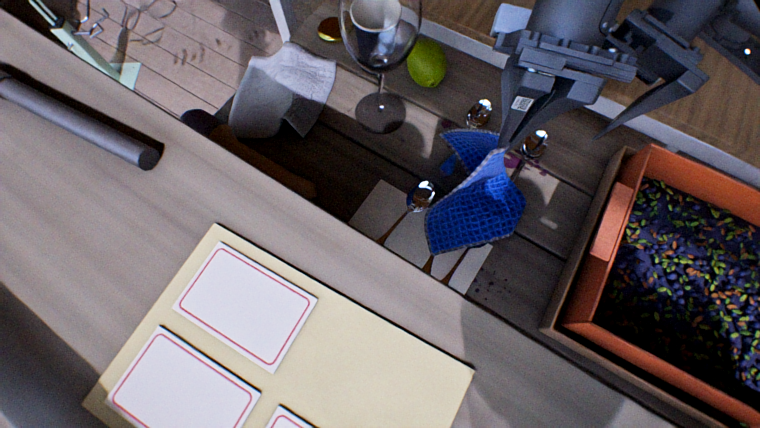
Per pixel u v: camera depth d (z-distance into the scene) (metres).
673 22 0.313
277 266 0.136
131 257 0.140
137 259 0.140
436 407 0.119
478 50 0.532
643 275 0.393
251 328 0.127
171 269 0.138
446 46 1.513
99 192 0.150
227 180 0.152
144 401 0.119
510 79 0.288
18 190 0.151
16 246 0.142
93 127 0.149
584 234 0.415
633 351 0.331
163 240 0.143
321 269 0.138
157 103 1.432
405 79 0.523
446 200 0.409
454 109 0.503
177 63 1.502
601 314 0.380
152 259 0.140
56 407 0.121
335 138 0.489
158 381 0.121
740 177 0.466
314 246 0.141
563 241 0.434
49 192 0.151
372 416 0.118
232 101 0.513
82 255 0.141
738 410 0.318
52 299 0.135
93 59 1.329
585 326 0.341
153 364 0.123
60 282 0.137
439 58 0.465
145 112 0.165
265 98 0.495
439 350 0.127
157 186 0.151
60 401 0.122
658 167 0.419
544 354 0.126
